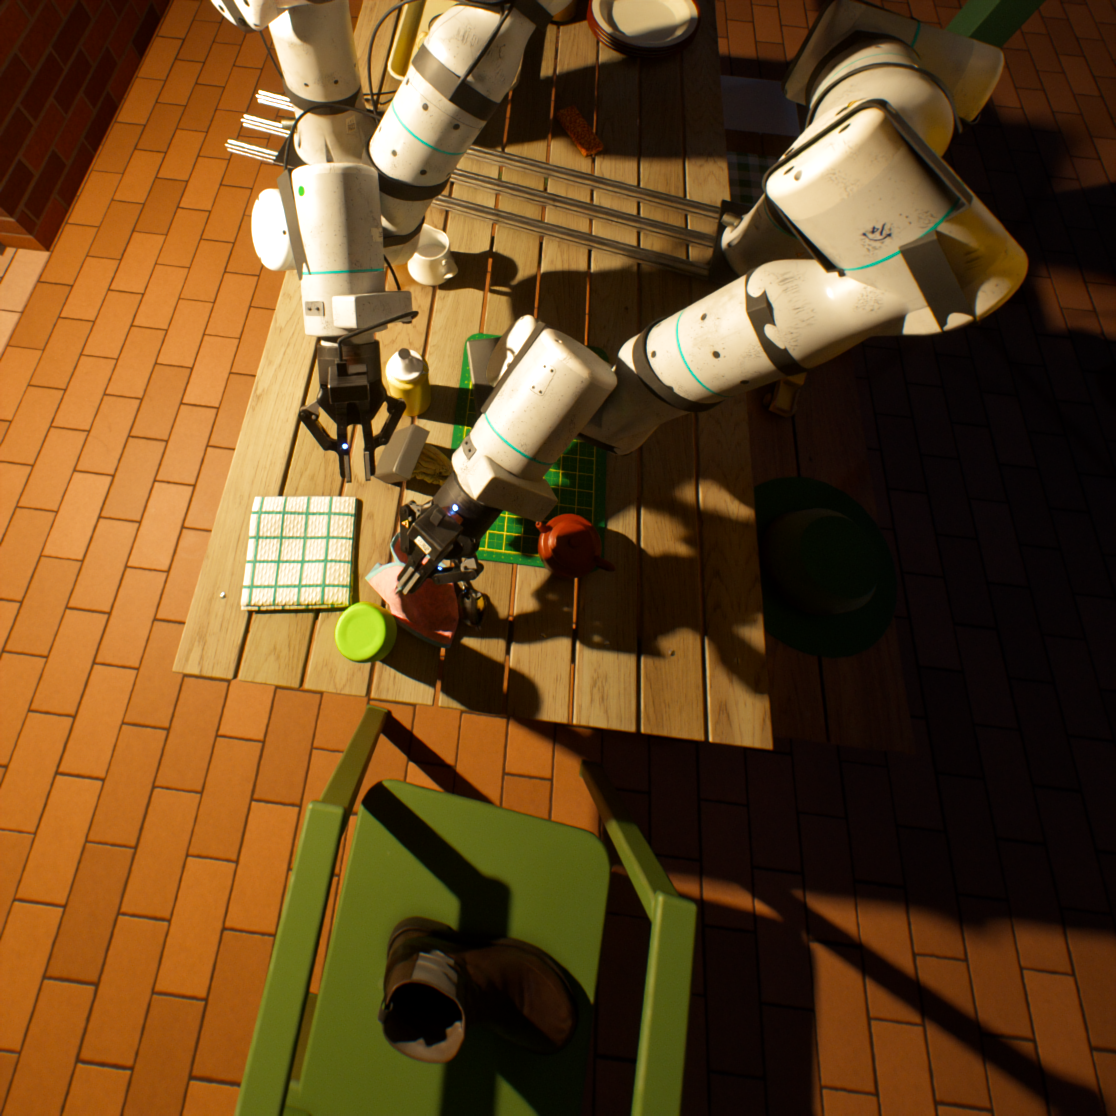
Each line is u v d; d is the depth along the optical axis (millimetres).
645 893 830
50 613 1490
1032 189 2145
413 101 664
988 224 442
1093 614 1558
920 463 1714
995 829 1361
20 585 1515
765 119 1760
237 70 2275
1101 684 1491
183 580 1531
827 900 1301
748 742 784
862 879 1317
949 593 1570
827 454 1250
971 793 1389
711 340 574
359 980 915
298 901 774
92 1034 1182
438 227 1107
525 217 1097
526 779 1376
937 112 498
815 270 527
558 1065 882
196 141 2126
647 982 757
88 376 1751
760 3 2521
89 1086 1152
